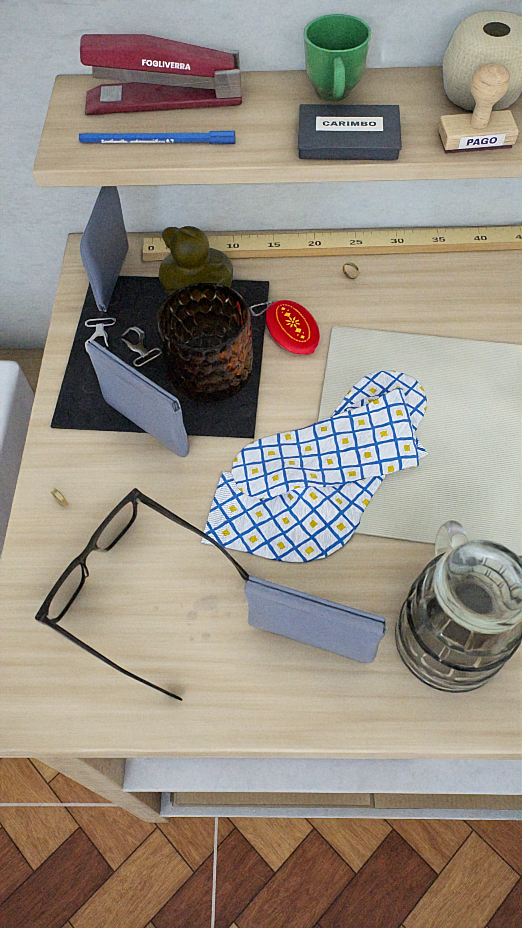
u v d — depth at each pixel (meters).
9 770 1.410
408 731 0.589
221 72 0.671
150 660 0.625
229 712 0.600
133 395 0.676
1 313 1.042
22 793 1.388
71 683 0.617
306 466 0.709
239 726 0.594
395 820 1.345
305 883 1.298
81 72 0.738
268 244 0.879
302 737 0.589
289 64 0.728
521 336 0.799
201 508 0.700
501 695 0.601
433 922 1.263
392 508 0.690
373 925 1.263
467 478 0.705
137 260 0.879
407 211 0.881
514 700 0.599
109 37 0.658
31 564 0.675
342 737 0.588
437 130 0.671
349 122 0.656
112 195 0.800
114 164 0.660
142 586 0.660
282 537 0.678
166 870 1.315
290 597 0.542
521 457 0.715
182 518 0.695
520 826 1.335
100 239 0.775
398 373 0.771
